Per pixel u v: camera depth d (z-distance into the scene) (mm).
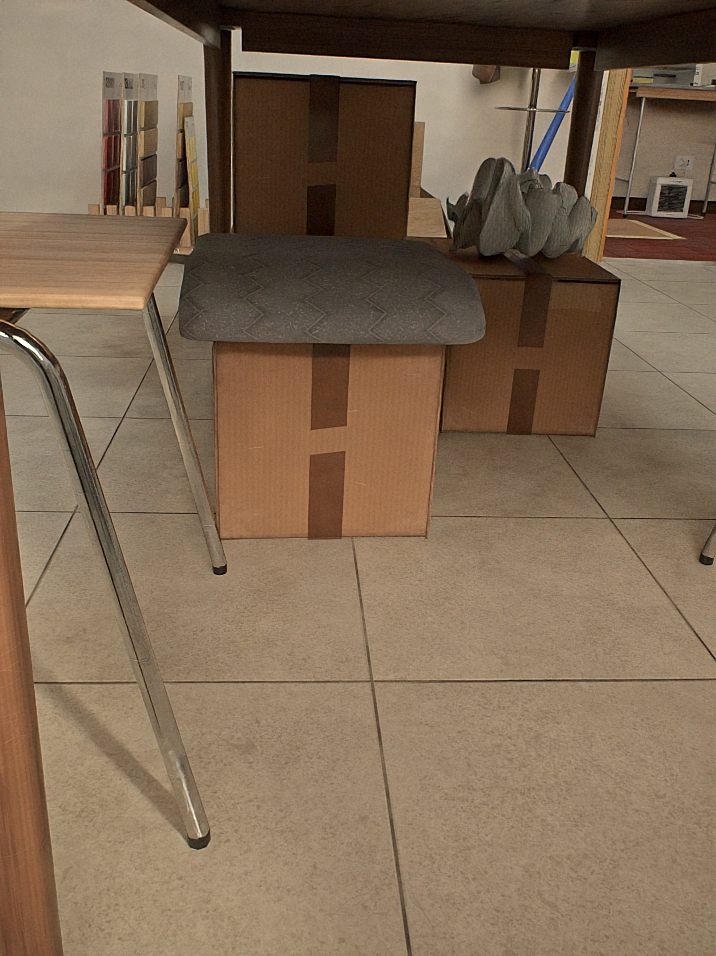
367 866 702
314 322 985
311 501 1186
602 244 3530
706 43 1328
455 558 1184
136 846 709
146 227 832
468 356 1573
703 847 737
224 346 1086
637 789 797
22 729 448
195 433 1565
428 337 1013
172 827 729
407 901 673
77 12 3061
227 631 998
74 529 1207
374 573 1136
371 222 1481
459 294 1022
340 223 1479
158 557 1147
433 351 1122
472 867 706
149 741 824
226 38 1777
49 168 3263
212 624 1009
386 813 755
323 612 1044
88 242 738
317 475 1171
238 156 1431
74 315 2313
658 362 2165
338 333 993
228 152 1873
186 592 1071
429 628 1024
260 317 980
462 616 1051
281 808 755
